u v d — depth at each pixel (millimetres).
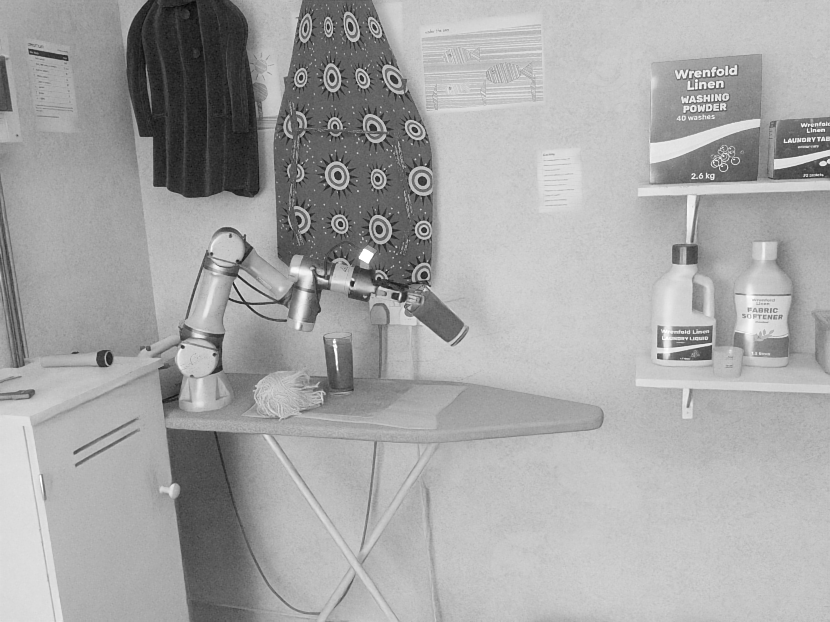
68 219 1870
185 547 2360
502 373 1945
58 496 1413
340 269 1657
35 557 1411
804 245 1681
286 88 1879
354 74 1806
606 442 1904
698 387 1567
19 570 1430
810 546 1813
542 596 2044
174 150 1962
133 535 1624
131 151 2098
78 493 1463
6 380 1568
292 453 2177
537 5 1737
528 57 1765
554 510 1982
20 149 1723
